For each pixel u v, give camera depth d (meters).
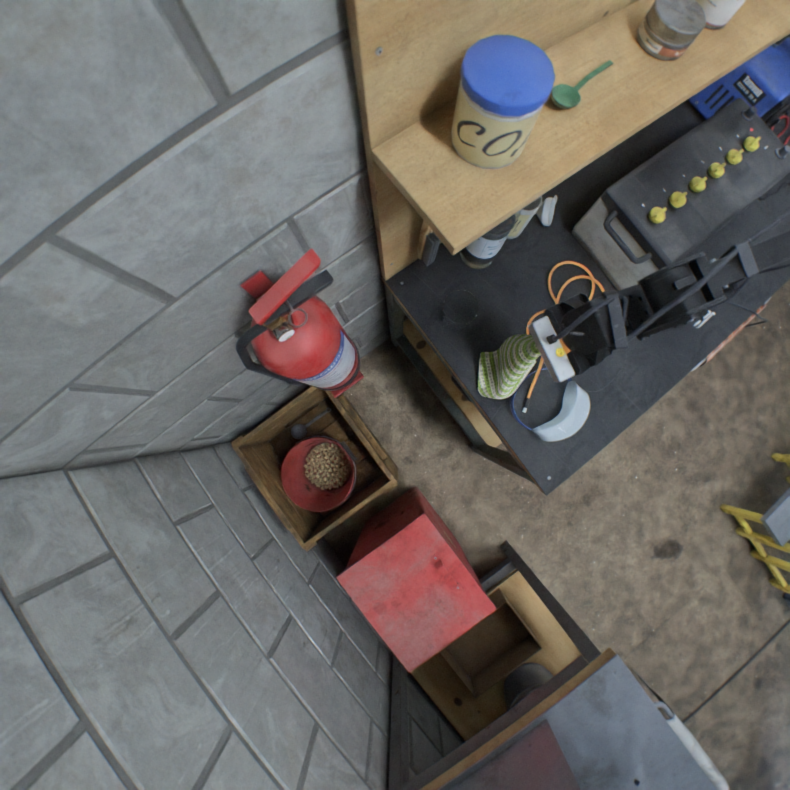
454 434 1.653
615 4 0.442
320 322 0.554
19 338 0.344
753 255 0.376
